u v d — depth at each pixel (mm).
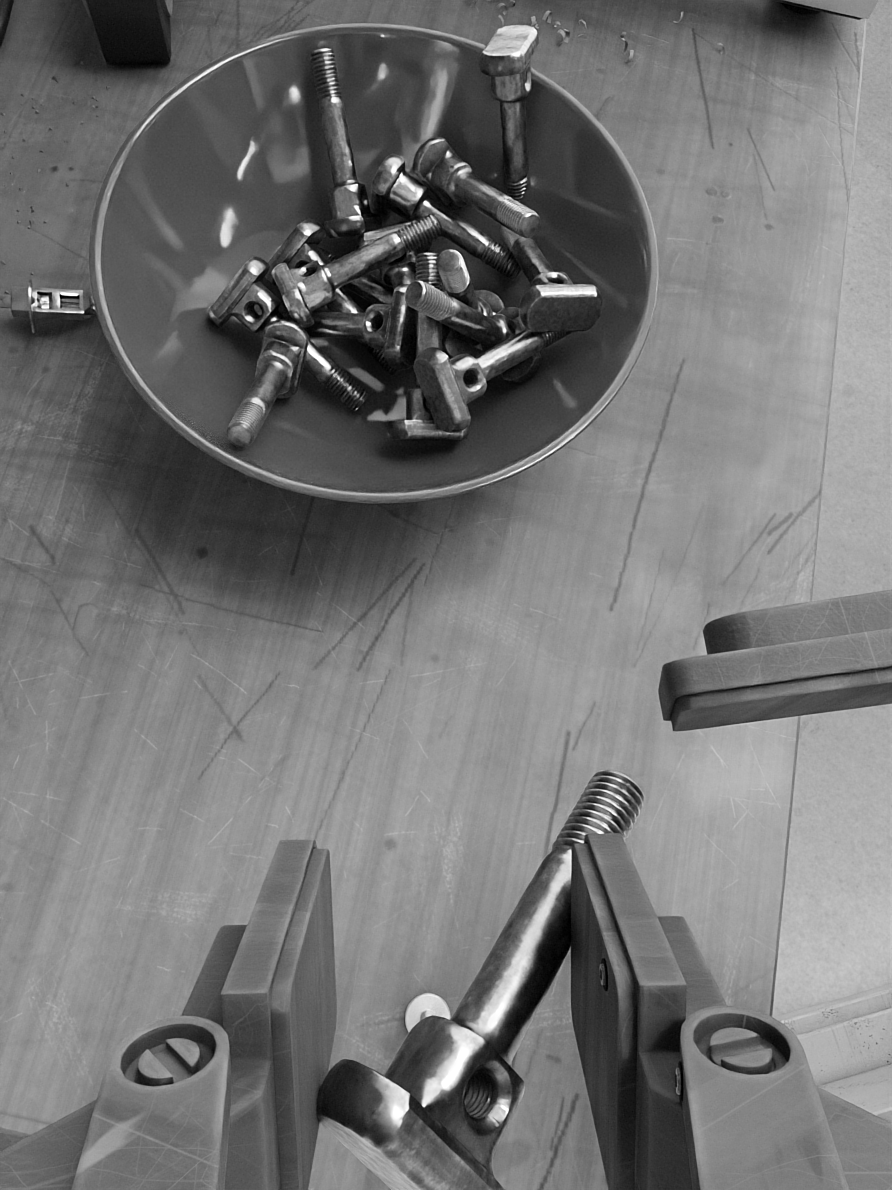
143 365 326
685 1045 93
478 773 358
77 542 376
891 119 1454
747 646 136
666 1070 98
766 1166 78
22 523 377
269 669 365
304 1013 111
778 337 428
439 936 339
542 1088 326
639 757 364
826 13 492
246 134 378
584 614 381
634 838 355
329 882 137
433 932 340
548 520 393
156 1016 325
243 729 357
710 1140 81
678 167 454
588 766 362
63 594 369
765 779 365
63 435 390
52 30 454
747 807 361
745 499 402
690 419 412
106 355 402
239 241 389
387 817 351
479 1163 118
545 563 386
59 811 344
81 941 331
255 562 378
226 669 364
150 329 345
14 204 423
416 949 337
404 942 338
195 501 385
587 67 470
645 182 450
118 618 367
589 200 372
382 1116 112
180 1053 94
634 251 353
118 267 339
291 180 395
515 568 385
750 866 354
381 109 389
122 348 319
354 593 377
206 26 461
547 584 384
